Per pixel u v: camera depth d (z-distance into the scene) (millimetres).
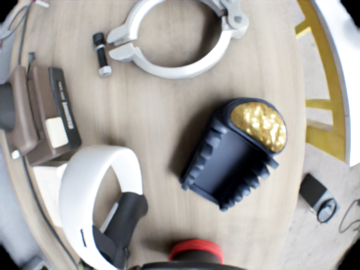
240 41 172
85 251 98
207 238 221
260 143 155
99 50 184
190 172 168
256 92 180
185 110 194
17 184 276
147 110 200
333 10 114
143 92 197
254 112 138
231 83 182
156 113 199
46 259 326
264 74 175
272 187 195
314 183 929
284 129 139
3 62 201
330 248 1133
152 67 168
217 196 198
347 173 994
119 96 202
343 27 116
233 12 138
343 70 133
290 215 198
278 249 211
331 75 165
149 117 201
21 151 136
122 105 203
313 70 930
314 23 153
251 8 161
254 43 170
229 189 192
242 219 208
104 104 206
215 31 174
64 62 205
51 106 173
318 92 952
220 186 195
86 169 119
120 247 144
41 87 159
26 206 285
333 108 182
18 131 131
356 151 145
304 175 1068
